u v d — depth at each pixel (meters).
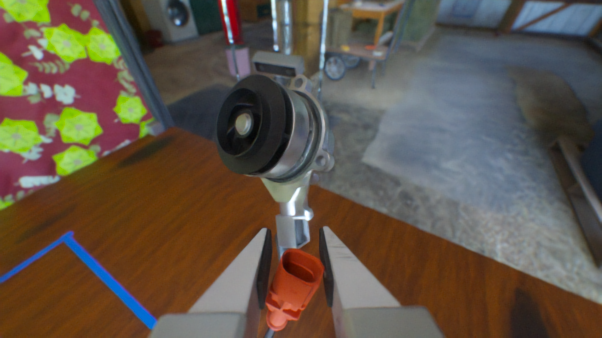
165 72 3.217
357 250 0.467
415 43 3.955
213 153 0.706
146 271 0.436
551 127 2.136
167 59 3.651
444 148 1.890
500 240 1.266
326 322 0.374
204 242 0.481
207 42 4.429
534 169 1.700
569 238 1.276
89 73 0.600
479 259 0.453
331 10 2.764
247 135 0.146
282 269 0.082
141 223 0.516
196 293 0.407
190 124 2.175
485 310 0.387
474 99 2.574
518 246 1.240
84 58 0.582
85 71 0.592
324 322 0.374
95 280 0.424
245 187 0.599
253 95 0.160
